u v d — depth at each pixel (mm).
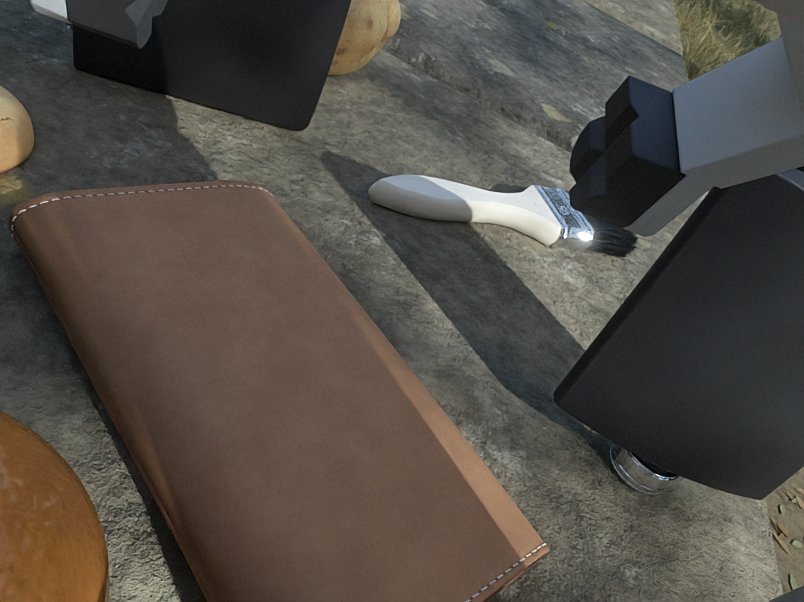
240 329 211
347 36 377
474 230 354
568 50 678
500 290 324
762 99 97
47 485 111
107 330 193
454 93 476
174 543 178
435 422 219
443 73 511
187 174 292
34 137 270
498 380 276
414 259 314
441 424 221
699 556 251
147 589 168
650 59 791
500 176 411
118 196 231
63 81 303
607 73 675
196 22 294
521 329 308
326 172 337
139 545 174
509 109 512
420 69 512
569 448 265
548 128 513
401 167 371
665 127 105
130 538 175
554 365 299
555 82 586
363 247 304
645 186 104
